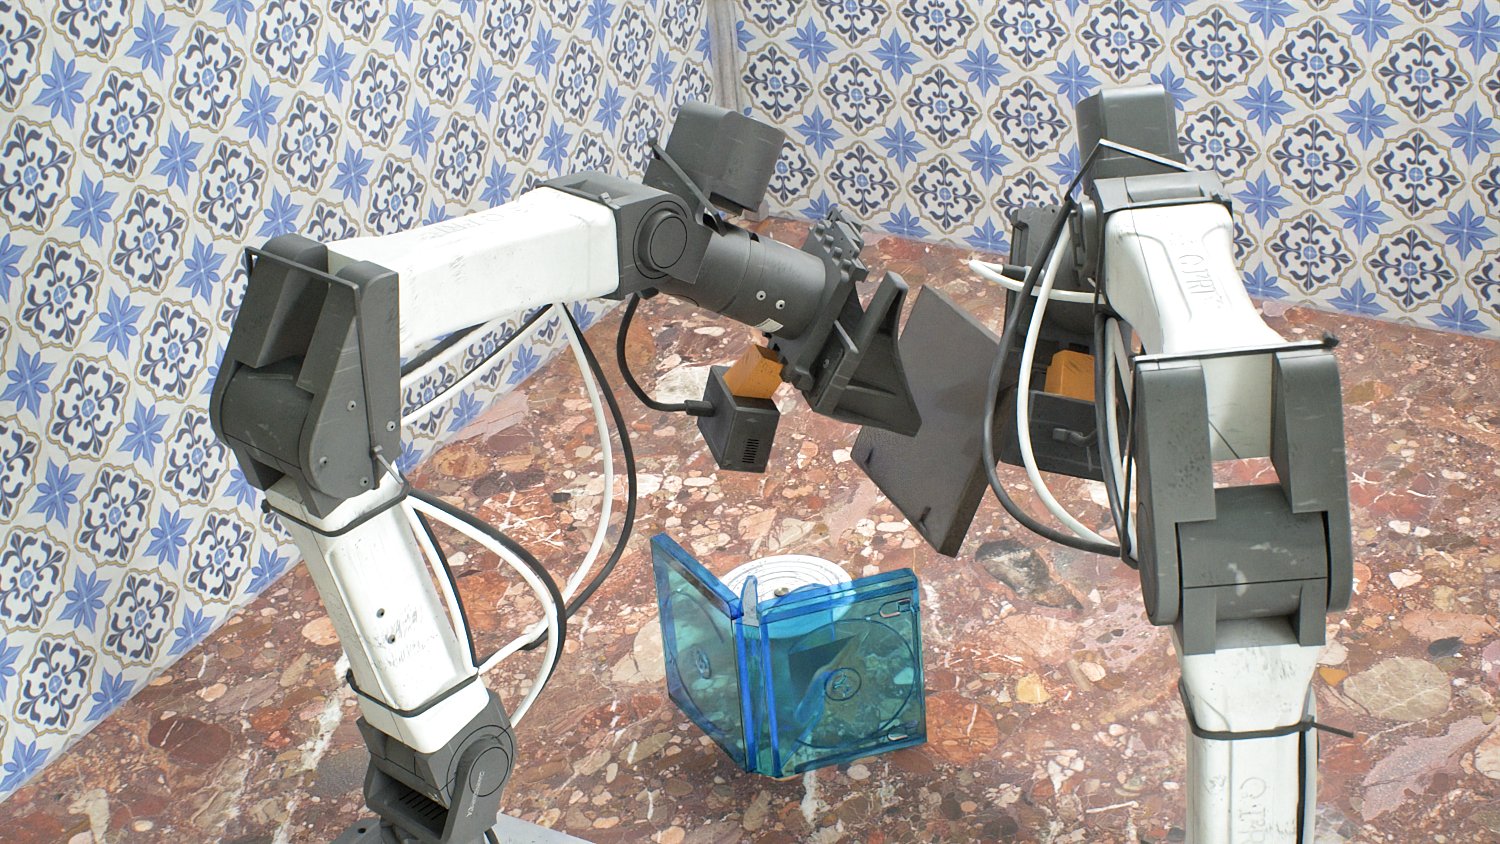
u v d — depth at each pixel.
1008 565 1.862
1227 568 1.116
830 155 2.366
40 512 1.687
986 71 2.232
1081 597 1.817
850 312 1.640
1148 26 2.127
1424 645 1.731
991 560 1.870
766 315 1.551
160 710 1.788
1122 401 1.369
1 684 1.686
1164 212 1.283
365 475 1.325
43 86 1.616
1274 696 1.149
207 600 1.859
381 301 1.298
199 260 1.780
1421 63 2.016
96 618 1.756
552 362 2.206
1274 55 2.080
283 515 1.366
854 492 1.971
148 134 1.710
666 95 2.300
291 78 1.830
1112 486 1.231
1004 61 2.217
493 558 1.930
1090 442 1.402
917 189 2.333
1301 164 2.115
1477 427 1.980
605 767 1.686
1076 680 1.729
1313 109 2.085
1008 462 1.457
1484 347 2.092
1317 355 1.119
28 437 1.664
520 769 1.692
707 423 1.618
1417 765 1.617
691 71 2.331
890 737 1.689
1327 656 1.729
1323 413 1.112
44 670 1.720
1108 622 1.787
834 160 2.366
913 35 2.253
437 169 2.010
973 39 2.223
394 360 1.317
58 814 1.691
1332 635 1.750
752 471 1.593
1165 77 2.142
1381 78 2.040
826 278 1.559
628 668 1.786
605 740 1.713
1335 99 2.070
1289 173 2.125
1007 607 1.814
